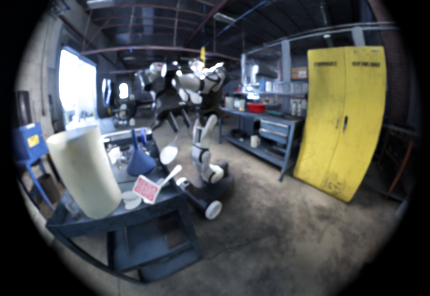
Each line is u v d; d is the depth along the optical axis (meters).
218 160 2.081
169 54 14.442
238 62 19.850
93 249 0.285
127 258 0.218
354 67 0.582
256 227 0.799
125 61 12.974
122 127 4.342
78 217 0.125
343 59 0.662
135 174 0.398
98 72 6.181
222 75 0.648
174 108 0.326
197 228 0.811
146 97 5.829
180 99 0.360
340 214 0.616
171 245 0.340
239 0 4.598
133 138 0.427
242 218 0.919
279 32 7.800
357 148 0.656
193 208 1.046
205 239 0.704
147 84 0.333
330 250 0.343
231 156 2.226
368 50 0.389
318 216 0.722
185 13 6.149
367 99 0.530
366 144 0.566
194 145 1.027
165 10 5.384
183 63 18.969
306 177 1.220
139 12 4.810
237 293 0.259
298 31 6.665
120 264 0.175
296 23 5.684
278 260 0.450
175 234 0.402
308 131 1.195
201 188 1.162
